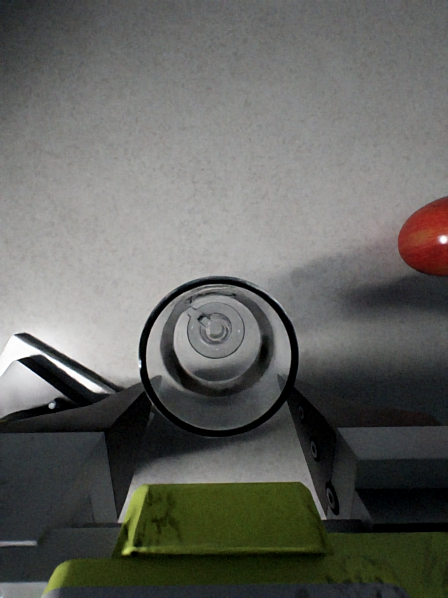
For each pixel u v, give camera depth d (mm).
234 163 258
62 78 256
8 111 254
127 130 256
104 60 257
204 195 257
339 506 71
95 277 254
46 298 253
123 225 255
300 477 256
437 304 261
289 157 260
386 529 55
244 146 259
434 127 263
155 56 258
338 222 260
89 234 255
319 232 259
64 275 254
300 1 261
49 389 229
